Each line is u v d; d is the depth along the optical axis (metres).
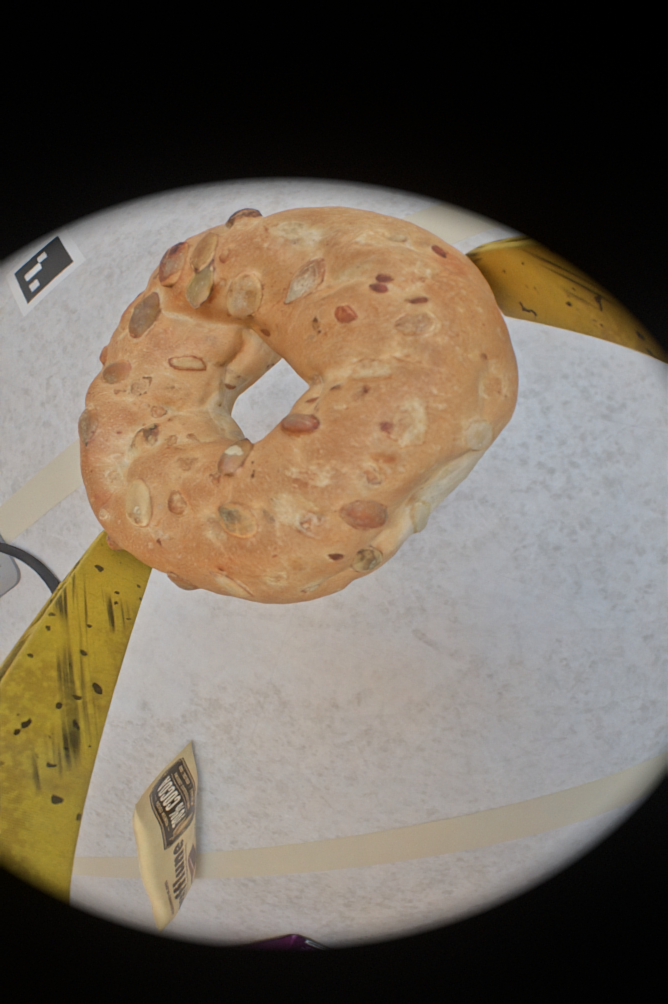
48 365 0.227
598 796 0.165
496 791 0.182
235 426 0.082
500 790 0.181
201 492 0.067
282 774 0.219
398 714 0.192
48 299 0.221
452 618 0.177
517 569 0.165
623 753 0.160
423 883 0.203
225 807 0.237
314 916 0.233
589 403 0.146
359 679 0.196
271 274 0.058
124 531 0.074
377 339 0.050
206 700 0.227
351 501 0.054
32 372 0.232
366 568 0.067
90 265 0.208
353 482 0.053
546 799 0.174
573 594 0.159
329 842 0.217
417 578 0.179
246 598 0.072
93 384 0.078
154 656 0.234
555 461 0.154
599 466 0.149
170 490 0.070
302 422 0.055
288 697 0.210
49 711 0.055
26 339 0.230
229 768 0.231
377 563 0.068
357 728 0.200
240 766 0.228
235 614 0.212
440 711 0.185
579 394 0.146
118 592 0.080
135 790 0.261
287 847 0.228
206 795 0.240
